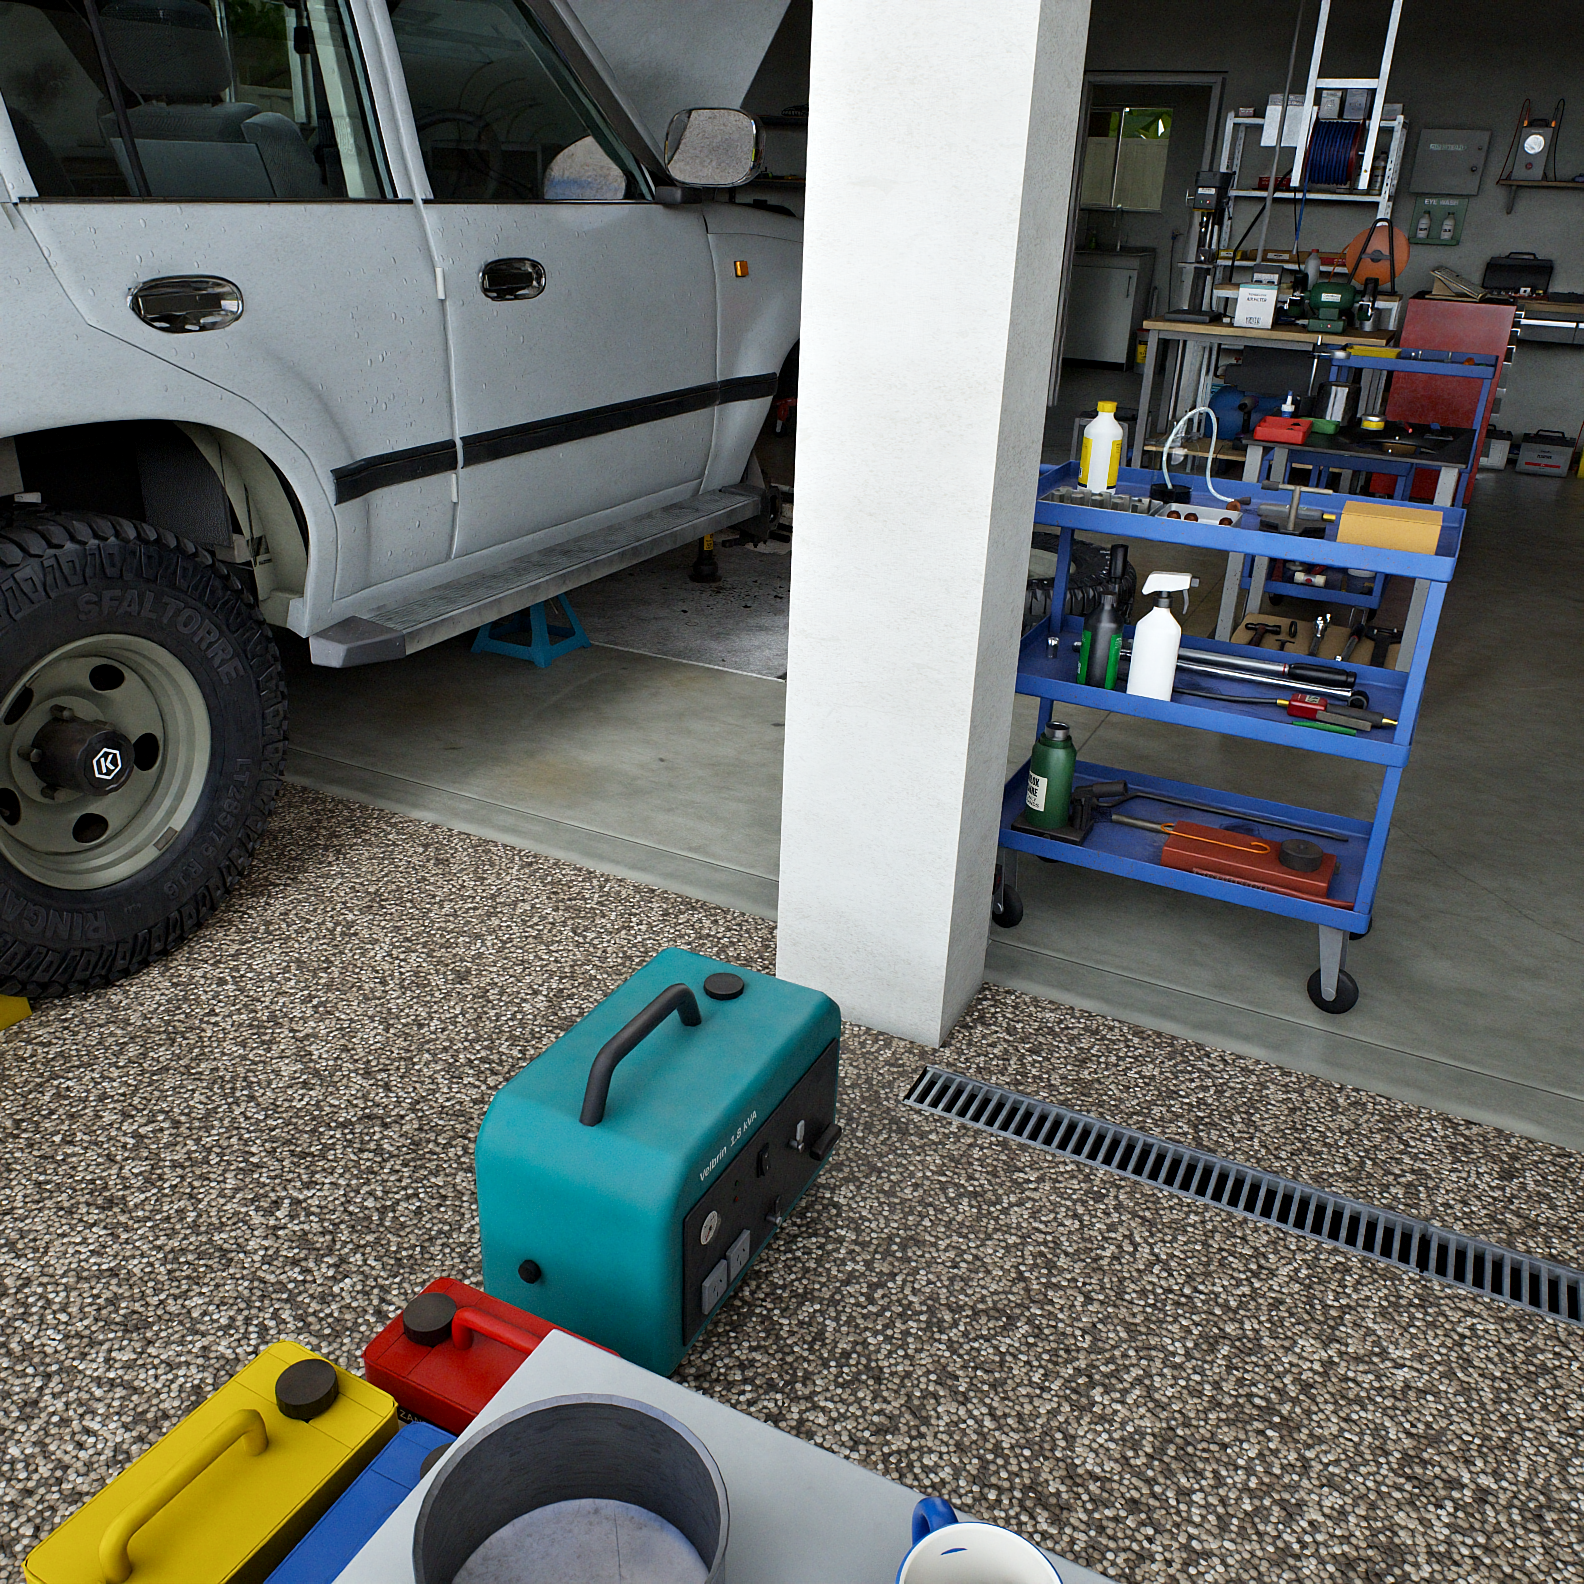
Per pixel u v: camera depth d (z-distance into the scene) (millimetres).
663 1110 1640
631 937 2672
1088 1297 1853
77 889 2328
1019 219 1826
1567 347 7823
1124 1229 1976
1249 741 3752
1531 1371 1765
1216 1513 1557
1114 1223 1987
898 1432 1641
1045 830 2671
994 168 1816
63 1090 2173
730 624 4527
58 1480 1539
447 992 2471
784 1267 1882
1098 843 2682
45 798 2359
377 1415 1340
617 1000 1853
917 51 1808
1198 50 8131
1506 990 2616
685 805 3236
